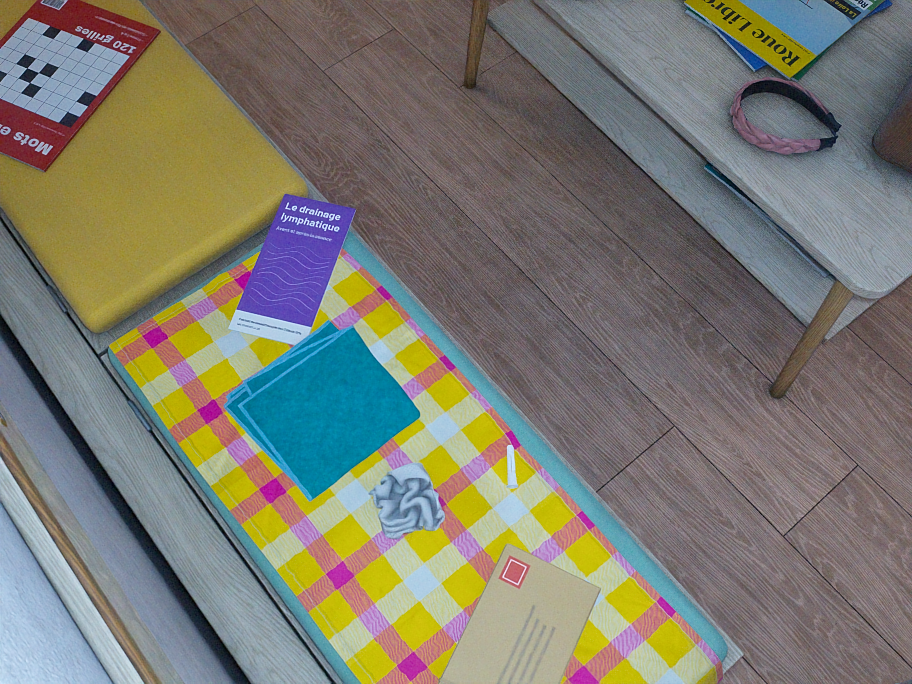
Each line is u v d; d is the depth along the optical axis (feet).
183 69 4.364
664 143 5.383
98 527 2.864
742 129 4.348
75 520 2.218
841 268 4.059
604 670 3.166
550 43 5.726
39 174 4.096
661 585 3.300
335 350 3.676
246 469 3.486
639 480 5.065
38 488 2.055
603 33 4.669
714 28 4.654
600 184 5.936
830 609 4.753
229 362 3.683
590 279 5.625
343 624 3.235
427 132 6.121
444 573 3.314
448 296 5.573
